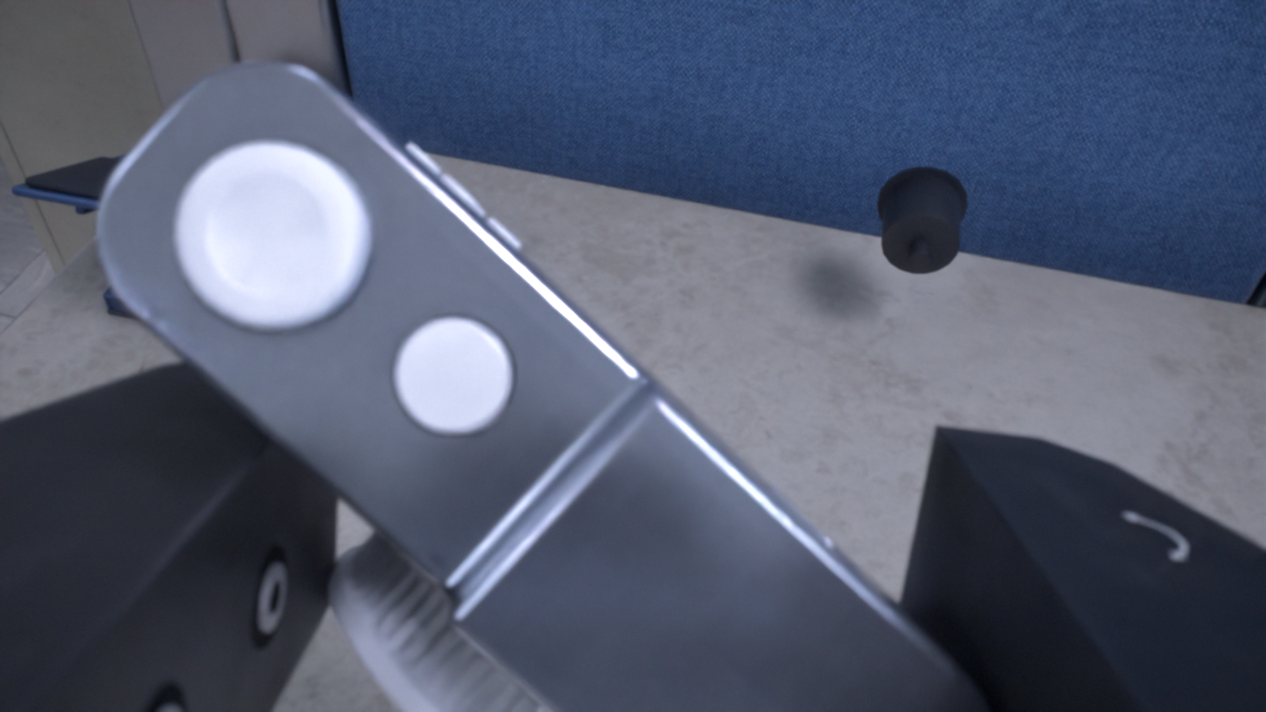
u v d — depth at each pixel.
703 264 0.410
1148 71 0.379
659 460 0.076
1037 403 0.364
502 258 0.081
